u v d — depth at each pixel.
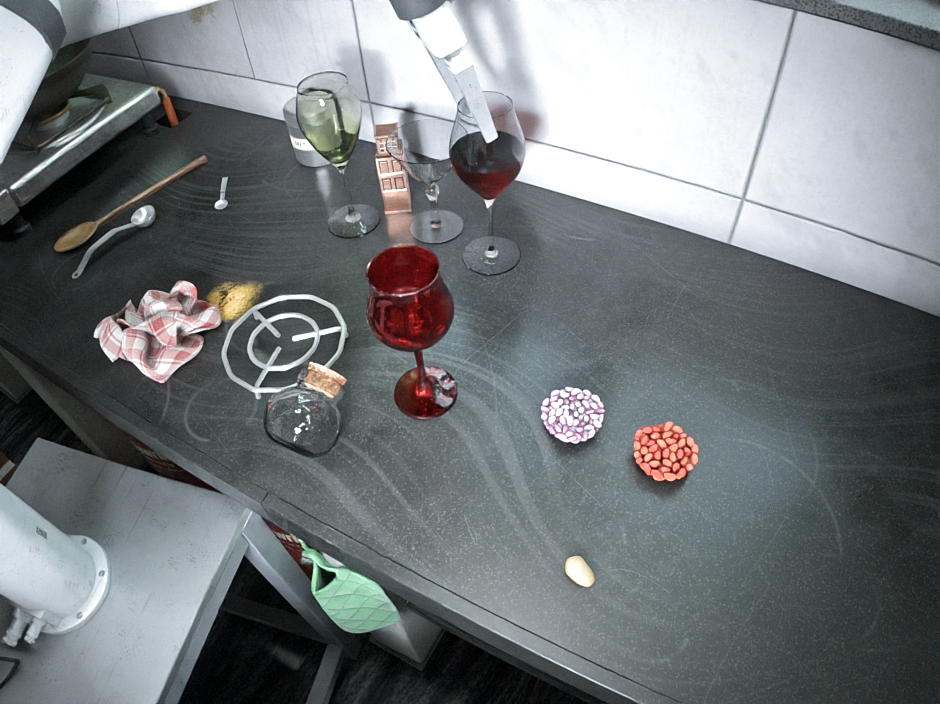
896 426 0.665
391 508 0.641
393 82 0.947
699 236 0.878
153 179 1.045
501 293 0.824
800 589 0.561
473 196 0.956
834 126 0.669
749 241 0.843
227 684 1.272
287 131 1.110
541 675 0.890
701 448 0.665
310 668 1.293
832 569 0.570
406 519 0.632
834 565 0.573
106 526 0.737
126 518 0.744
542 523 0.623
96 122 1.013
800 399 0.697
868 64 0.600
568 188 0.936
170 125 1.215
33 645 0.640
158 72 1.205
